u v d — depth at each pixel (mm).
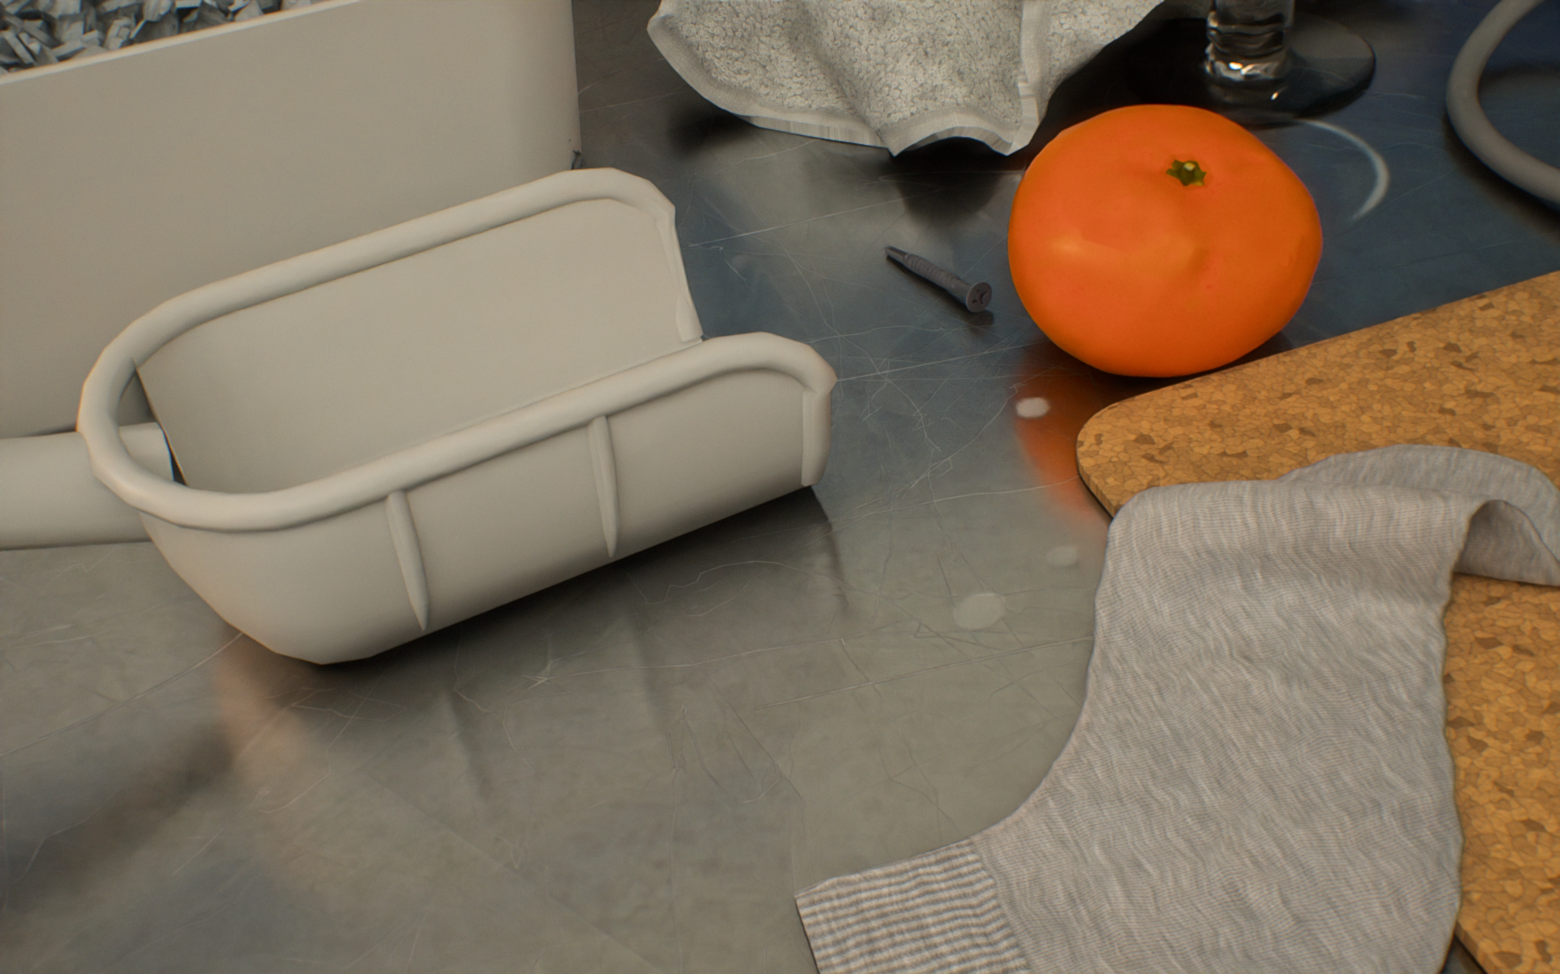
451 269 450
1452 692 368
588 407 384
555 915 353
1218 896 337
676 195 551
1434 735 357
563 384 470
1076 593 405
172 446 429
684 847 362
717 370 393
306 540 375
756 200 544
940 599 408
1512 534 373
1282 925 332
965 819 360
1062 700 381
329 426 451
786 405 410
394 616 398
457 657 409
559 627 413
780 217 536
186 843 377
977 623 401
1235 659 377
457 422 463
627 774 378
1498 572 383
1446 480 411
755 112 575
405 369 454
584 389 385
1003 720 379
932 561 417
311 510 368
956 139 559
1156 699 375
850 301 499
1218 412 441
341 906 360
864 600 410
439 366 457
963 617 403
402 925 355
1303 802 349
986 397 461
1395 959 324
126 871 373
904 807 364
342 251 437
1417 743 355
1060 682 385
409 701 401
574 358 470
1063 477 435
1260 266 433
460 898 359
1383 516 367
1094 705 376
